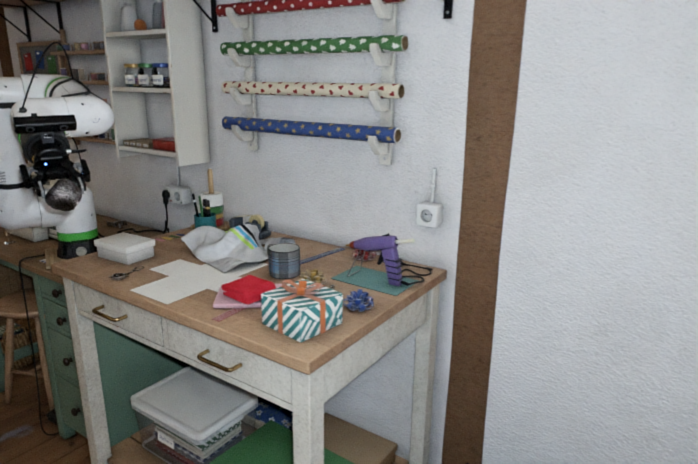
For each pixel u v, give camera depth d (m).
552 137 1.317
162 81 1.963
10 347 2.266
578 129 1.279
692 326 1.236
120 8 2.042
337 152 1.702
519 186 1.392
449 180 1.502
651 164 1.208
